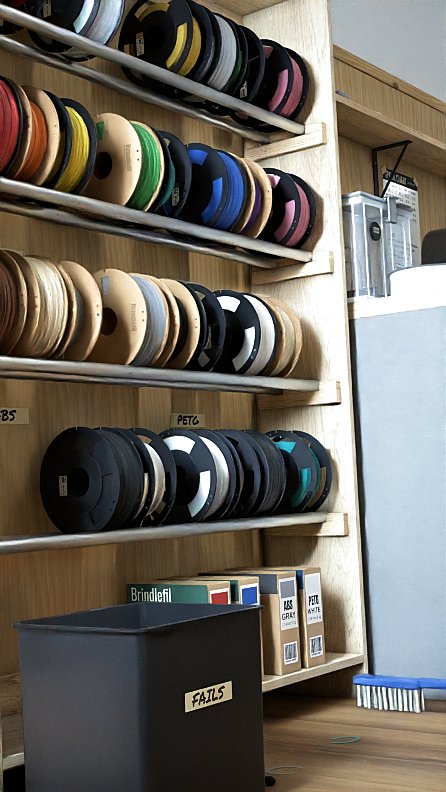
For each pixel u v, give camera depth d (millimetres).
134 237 2322
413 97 3575
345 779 1886
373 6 4798
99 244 2367
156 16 2356
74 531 2075
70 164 2022
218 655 1690
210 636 1678
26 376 2051
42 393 2203
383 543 2607
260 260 2665
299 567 2481
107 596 2299
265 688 2258
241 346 2427
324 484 2639
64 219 2158
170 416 2504
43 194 1977
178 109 2470
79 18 2121
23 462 2149
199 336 2262
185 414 2545
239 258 2603
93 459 2053
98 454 2046
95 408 2317
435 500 2532
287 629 2354
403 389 2588
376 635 2611
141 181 2156
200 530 2243
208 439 2473
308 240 2686
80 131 2035
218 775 1670
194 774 1627
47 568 2175
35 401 2186
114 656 1585
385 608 2599
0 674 2062
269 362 2459
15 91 1909
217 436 2316
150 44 2388
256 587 2281
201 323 2260
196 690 1644
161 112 2568
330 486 2575
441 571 2518
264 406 2722
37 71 2266
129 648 1568
